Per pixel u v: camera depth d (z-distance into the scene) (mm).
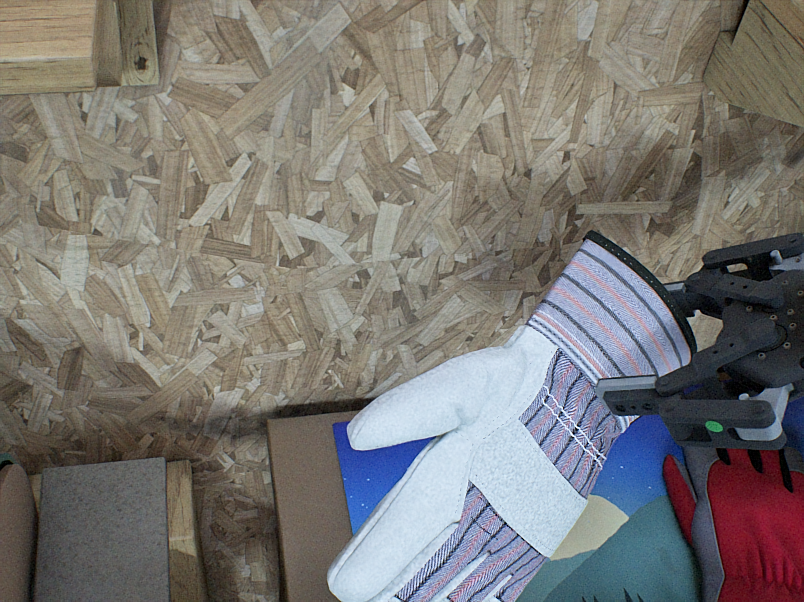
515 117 668
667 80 670
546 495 498
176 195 658
